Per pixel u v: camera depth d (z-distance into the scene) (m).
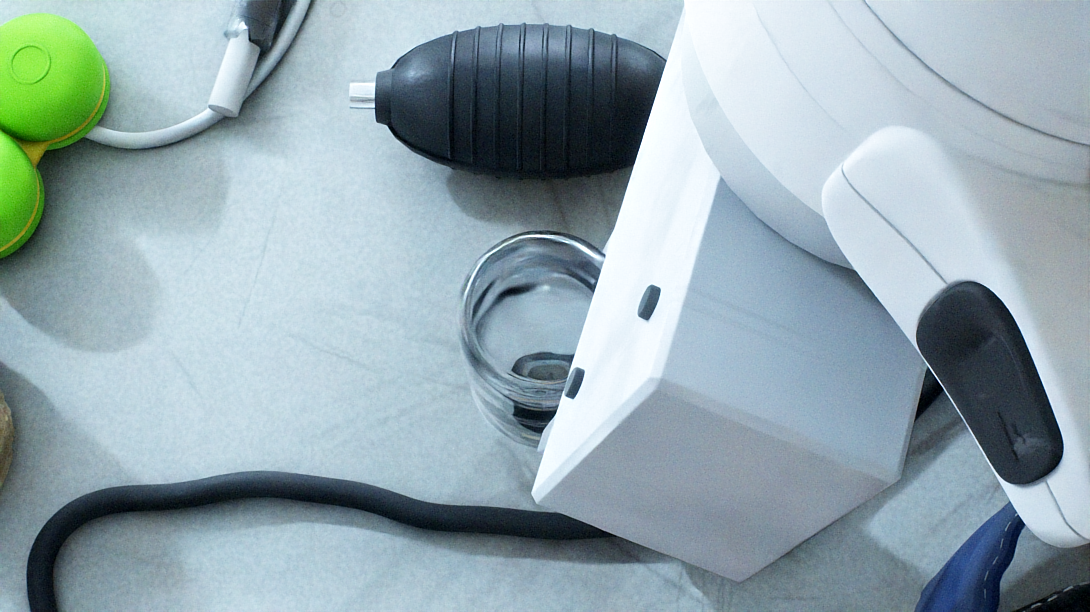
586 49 0.557
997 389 0.313
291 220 0.587
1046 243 0.301
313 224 0.586
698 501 0.377
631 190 0.425
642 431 0.357
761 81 0.317
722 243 0.352
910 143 0.299
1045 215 0.302
